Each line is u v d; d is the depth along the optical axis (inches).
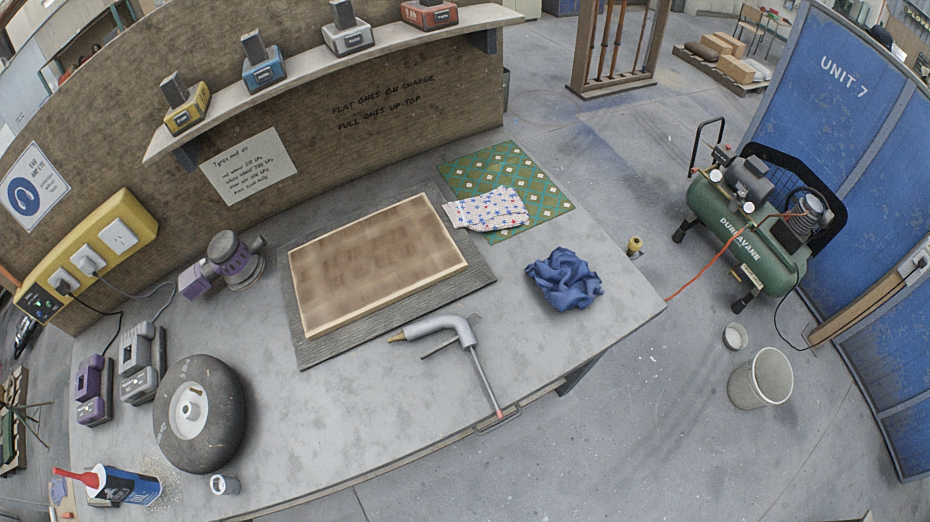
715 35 125.36
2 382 47.94
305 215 33.24
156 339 24.63
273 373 24.12
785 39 182.94
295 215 33.37
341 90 27.23
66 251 18.01
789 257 46.42
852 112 33.24
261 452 20.59
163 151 17.61
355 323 25.95
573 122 97.55
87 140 15.67
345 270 27.76
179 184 24.62
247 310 27.37
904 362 31.69
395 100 30.70
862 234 39.71
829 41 30.70
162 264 29.02
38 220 15.21
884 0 72.02
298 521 44.27
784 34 181.17
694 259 68.77
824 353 52.31
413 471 49.79
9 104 41.63
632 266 27.84
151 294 28.62
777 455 43.39
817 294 54.67
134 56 14.48
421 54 28.08
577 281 26.97
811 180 42.19
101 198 19.76
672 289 65.14
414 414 22.32
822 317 54.35
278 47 20.29
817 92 38.76
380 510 46.11
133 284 27.98
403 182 34.81
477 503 46.58
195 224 28.55
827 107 38.13
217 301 28.04
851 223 41.77
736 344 56.96
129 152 19.32
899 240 31.03
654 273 67.51
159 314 27.44
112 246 21.27
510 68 119.50
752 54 148.21
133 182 21.29
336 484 19.90
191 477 18.84
